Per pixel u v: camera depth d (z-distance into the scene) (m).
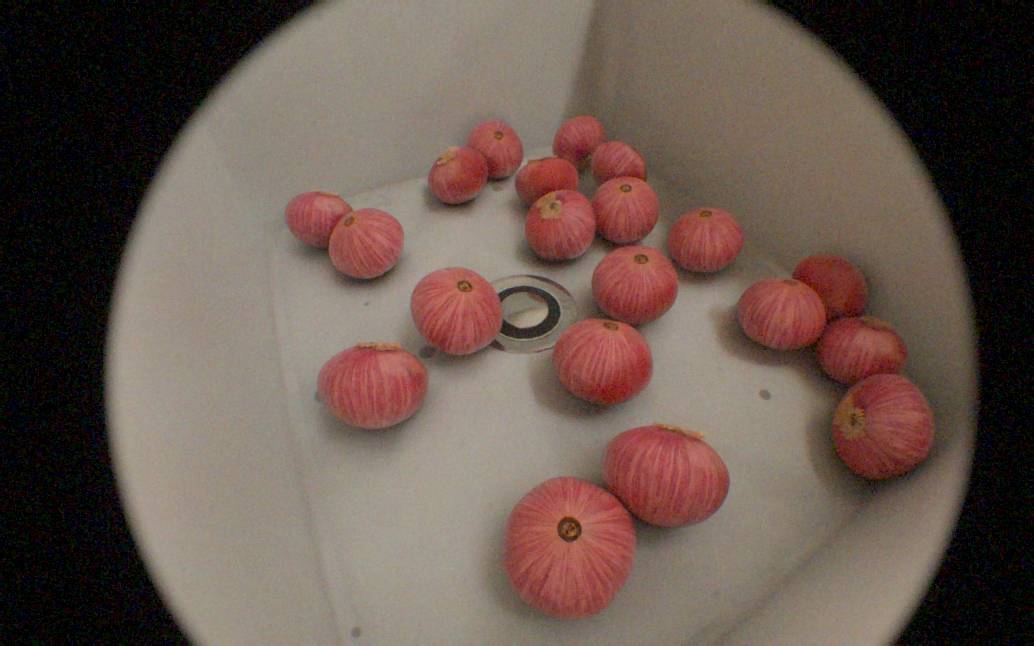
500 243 0.368
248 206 0.341
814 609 0.138
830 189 0.285
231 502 0.145
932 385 0.261
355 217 0.300
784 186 0.319
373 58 0.327
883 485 0.224
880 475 0.205
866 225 0.270
